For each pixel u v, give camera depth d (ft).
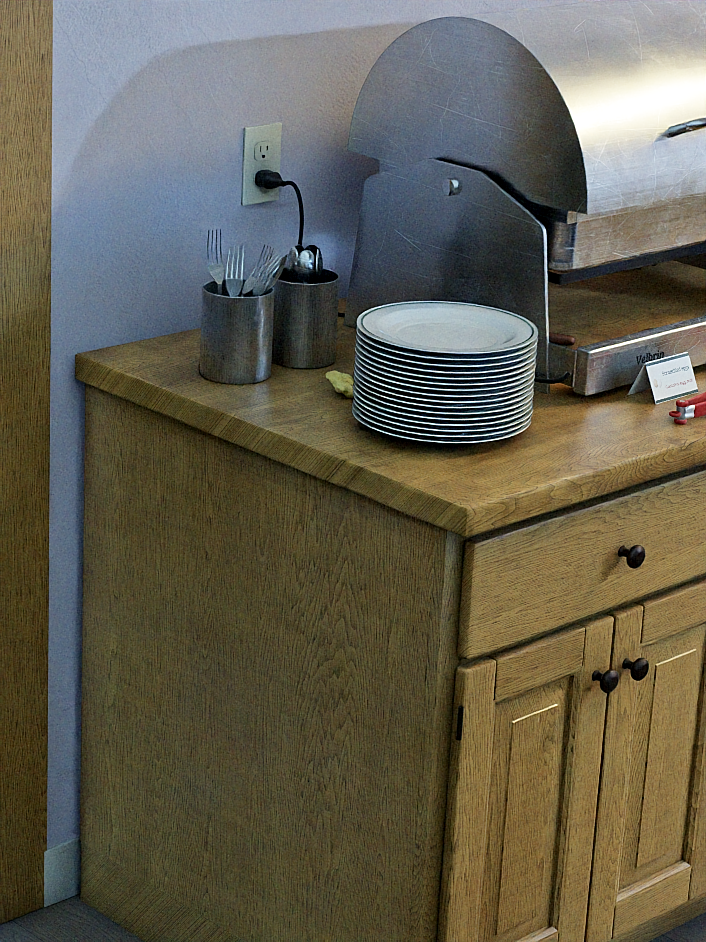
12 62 10.226
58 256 10.717
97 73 10.586
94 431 10.964
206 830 10.952
